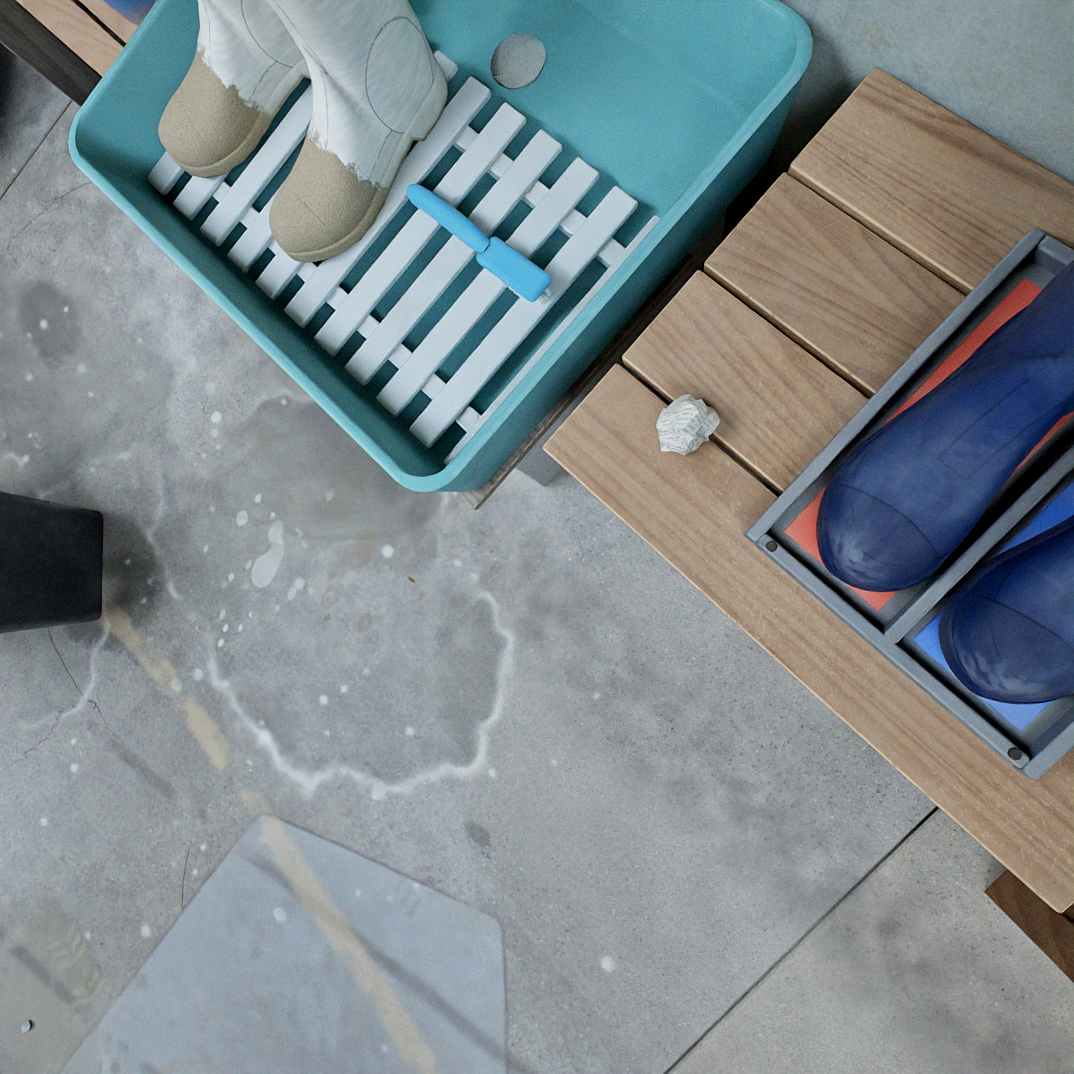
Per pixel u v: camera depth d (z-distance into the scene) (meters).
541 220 0.730
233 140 0.799
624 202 0.709
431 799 1.051
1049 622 0.468
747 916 0.930
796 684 0.938
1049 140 0.550
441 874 1.038
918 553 0.496
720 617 0.969
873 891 0.896
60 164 1.327
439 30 0.809
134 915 1.160
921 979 0.876
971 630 0.494
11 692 1.259
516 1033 0.993
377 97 0.681
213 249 0.860
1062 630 0.466
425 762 1.058
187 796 1.154
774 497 0.585
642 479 0.613
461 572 1.067
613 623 1.005
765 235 0.603
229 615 1.162
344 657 1.104
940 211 0.571
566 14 0.771
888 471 0.502
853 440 0.567
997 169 0.563
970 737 0.536
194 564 1.186
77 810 1.204
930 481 0.487
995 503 0.539
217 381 1.204
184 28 0.789
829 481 0.561
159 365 1.237
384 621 1.092
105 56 1.088
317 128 0.702
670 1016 0.944
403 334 0.760
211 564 1.178
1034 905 0.786
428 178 0.798
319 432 1.147
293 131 0.814
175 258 0.731
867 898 0.897
